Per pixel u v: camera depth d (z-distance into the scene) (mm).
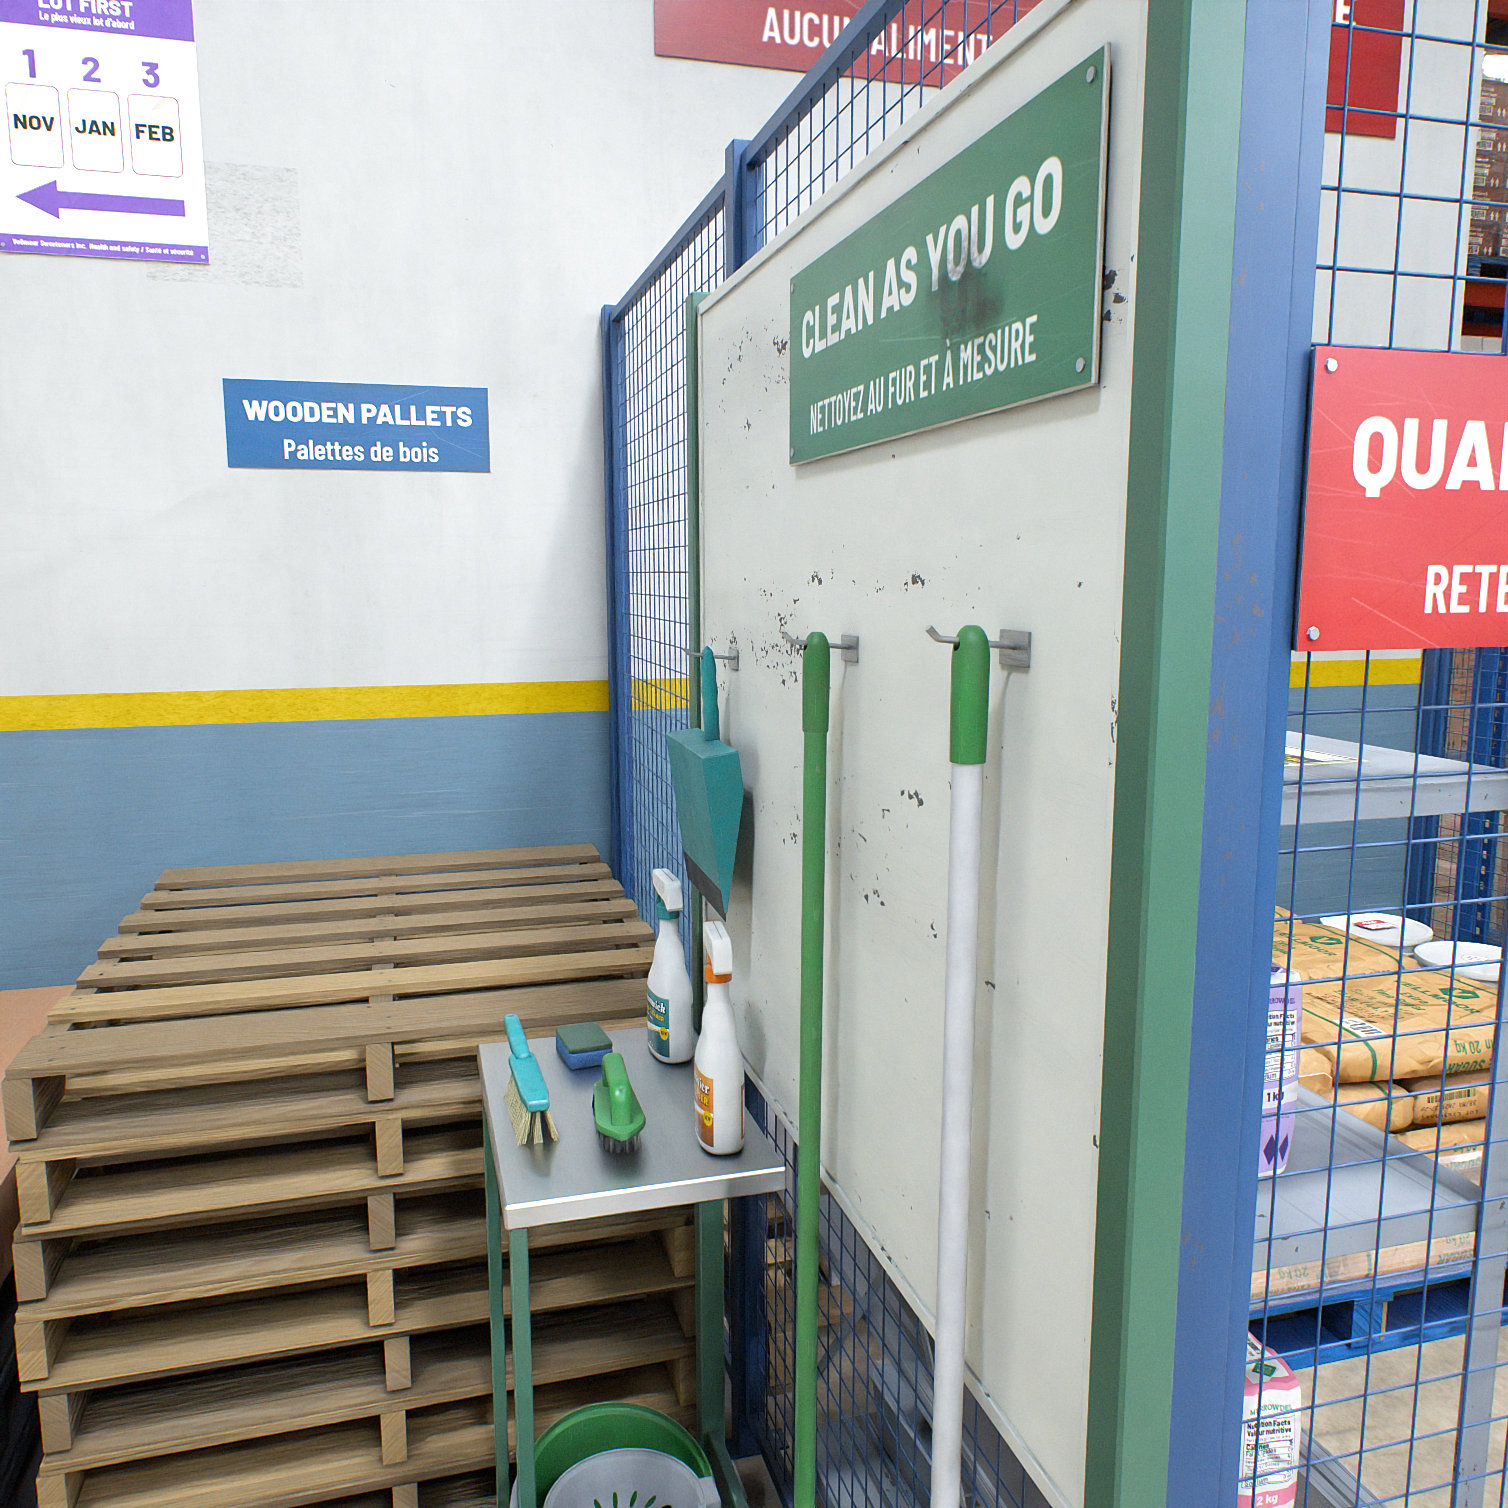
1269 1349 1254
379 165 2844
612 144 2979
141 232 2727
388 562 2976
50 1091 1811
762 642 1514
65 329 2719
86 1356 1840
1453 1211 1155
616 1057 1583
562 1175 1445
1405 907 909
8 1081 1719
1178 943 741
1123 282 744
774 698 1476
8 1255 1932
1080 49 778
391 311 2897
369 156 2836
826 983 1336
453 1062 2003
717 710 1637
